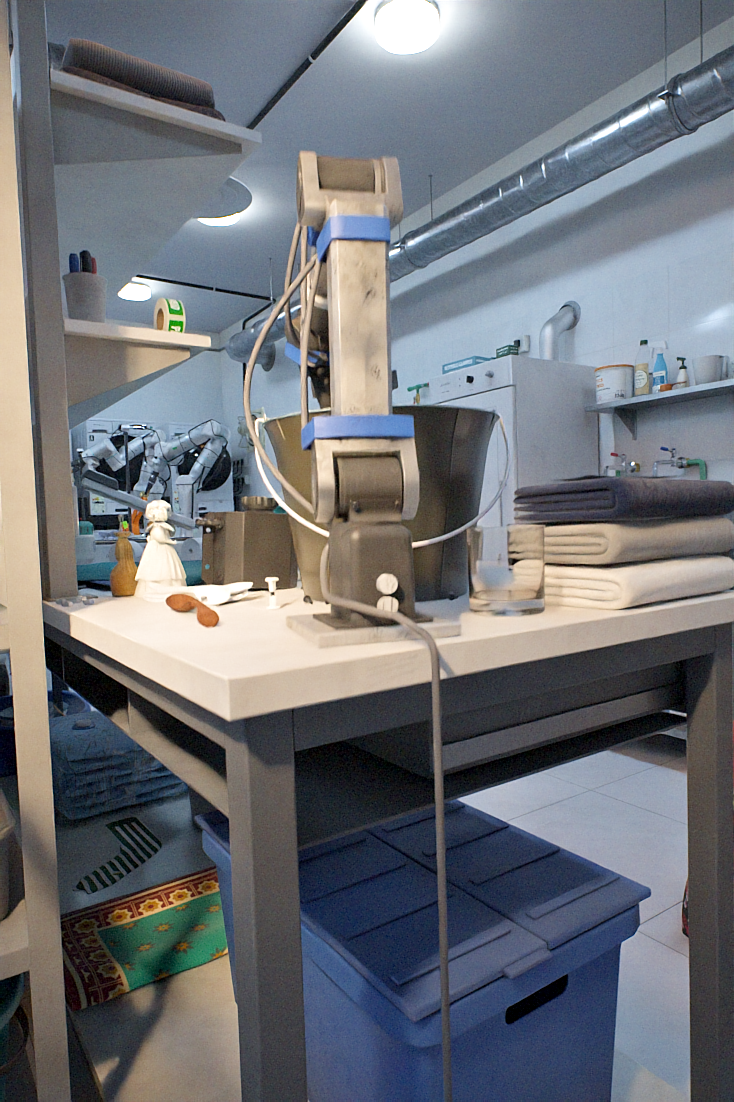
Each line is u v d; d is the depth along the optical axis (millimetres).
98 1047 1093
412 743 706
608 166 3051
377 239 619
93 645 801
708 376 2965
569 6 2858
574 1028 861
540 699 770
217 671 506
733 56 2514
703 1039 899
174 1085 1014
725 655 869
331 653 561
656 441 3340
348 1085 862
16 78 1041
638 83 3319
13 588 813
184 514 4578
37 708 831
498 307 4143
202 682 521
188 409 7333
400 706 592
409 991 720
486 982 742
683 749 2936
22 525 817
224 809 667
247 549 1092
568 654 709
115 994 1196
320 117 3580
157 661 608
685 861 1998
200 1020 1146
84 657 939
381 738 751
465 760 704
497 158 4049
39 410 1044
